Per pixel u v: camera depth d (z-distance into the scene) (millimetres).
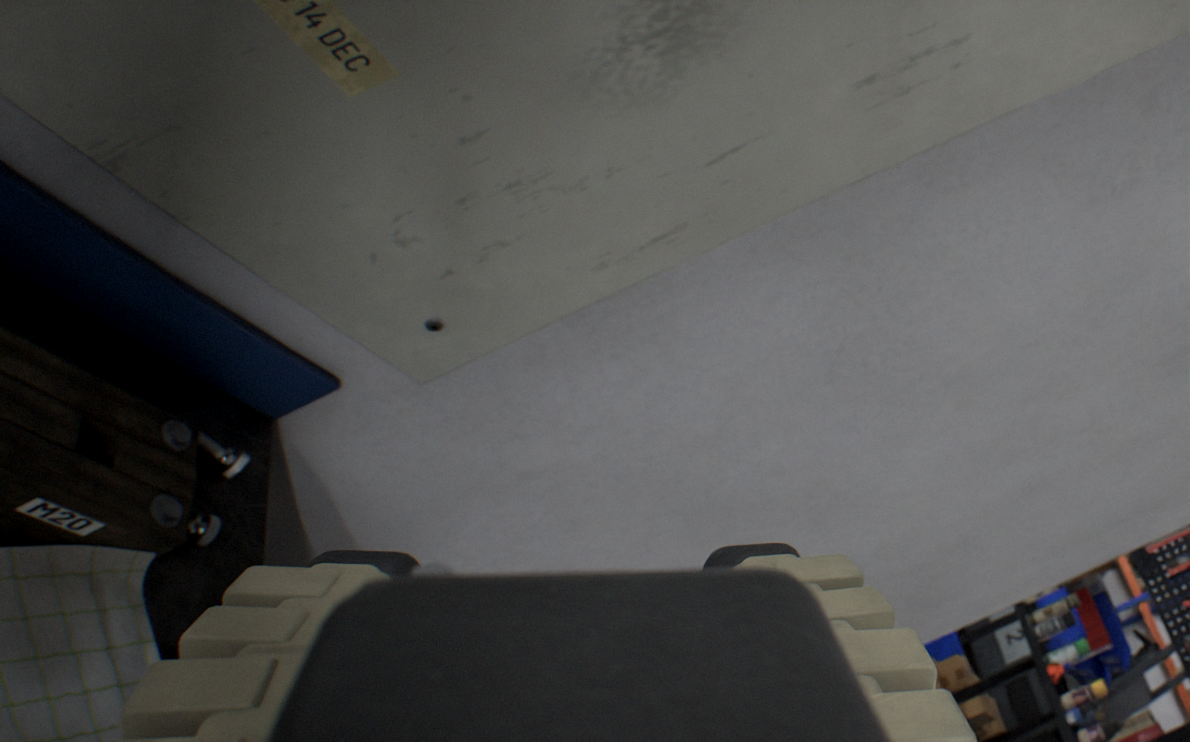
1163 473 1414
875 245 816
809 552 1207
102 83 443
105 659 490
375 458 792
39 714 441
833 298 849
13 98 430
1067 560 1549
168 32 439
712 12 545
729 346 848
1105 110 790
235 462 629
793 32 575
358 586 110
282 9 453
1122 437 1271
